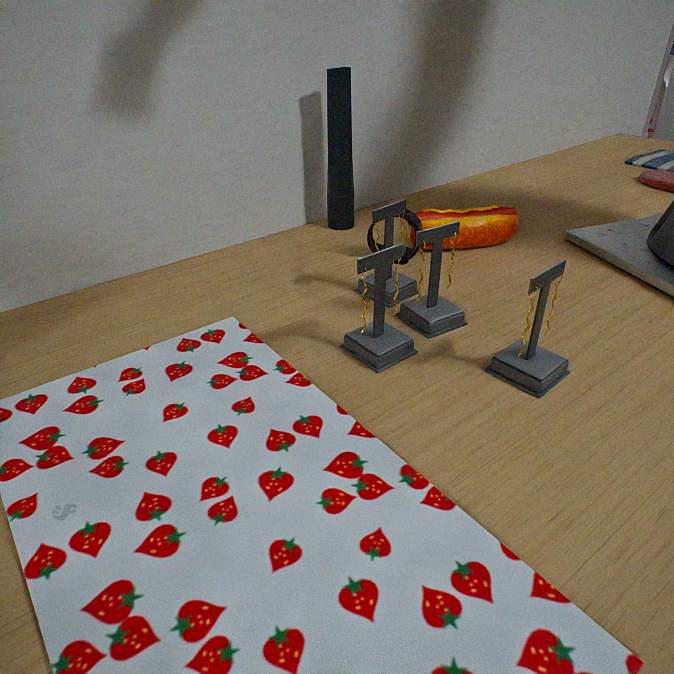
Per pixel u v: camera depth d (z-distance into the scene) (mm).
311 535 339
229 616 295
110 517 352
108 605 301
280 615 295
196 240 704
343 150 730
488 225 695
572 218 808
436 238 513
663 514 354
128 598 305
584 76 1091
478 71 896
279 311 584
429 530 341
